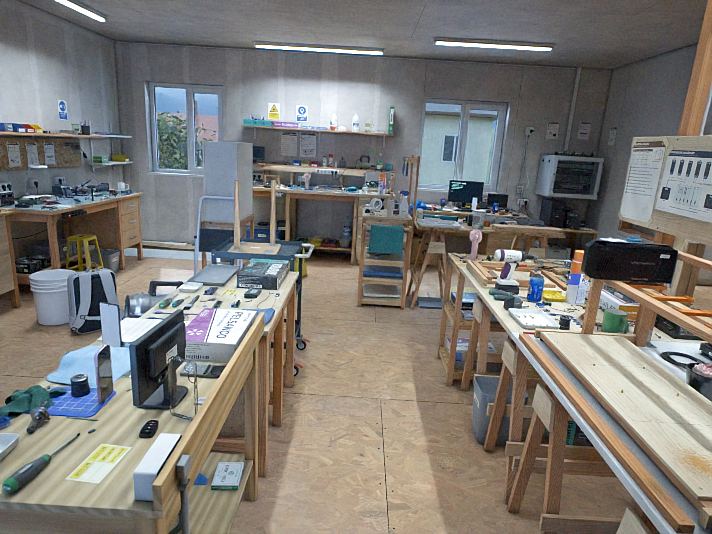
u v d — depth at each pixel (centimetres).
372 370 312.8
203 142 401.2
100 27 510.5
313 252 638.1
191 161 623.0
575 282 214.7
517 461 187.1
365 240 419.1
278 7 393.3
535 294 214.3
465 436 246.5
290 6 388.3
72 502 90.2
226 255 278.9
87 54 524.8
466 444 239.8
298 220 629.7
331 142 603.0
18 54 421.8
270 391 244.4
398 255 445.6
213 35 517.3
